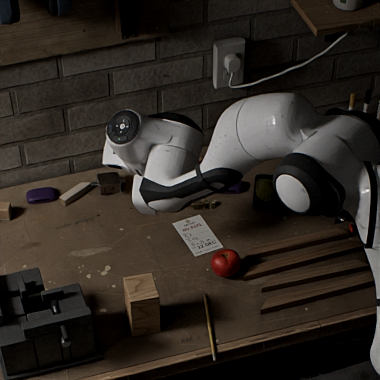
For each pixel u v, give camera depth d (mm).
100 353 1907
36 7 1906
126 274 2062
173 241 2126
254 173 2273
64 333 1773
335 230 2122
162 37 2073
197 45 2117
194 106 2247
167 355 1918
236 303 2006
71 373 1891
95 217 2179
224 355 1936
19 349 1822
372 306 1999
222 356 1937
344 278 2049
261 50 2180
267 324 1968
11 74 2029
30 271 1919
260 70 2224
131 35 2025
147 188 1755
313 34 2189
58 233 2146
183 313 1989
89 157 2269
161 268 2073
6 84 2044
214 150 1610
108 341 1942
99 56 2062
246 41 2148
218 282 2045
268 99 1510
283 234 2137
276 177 1470
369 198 1434
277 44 2181
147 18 2005
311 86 2308
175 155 1748
